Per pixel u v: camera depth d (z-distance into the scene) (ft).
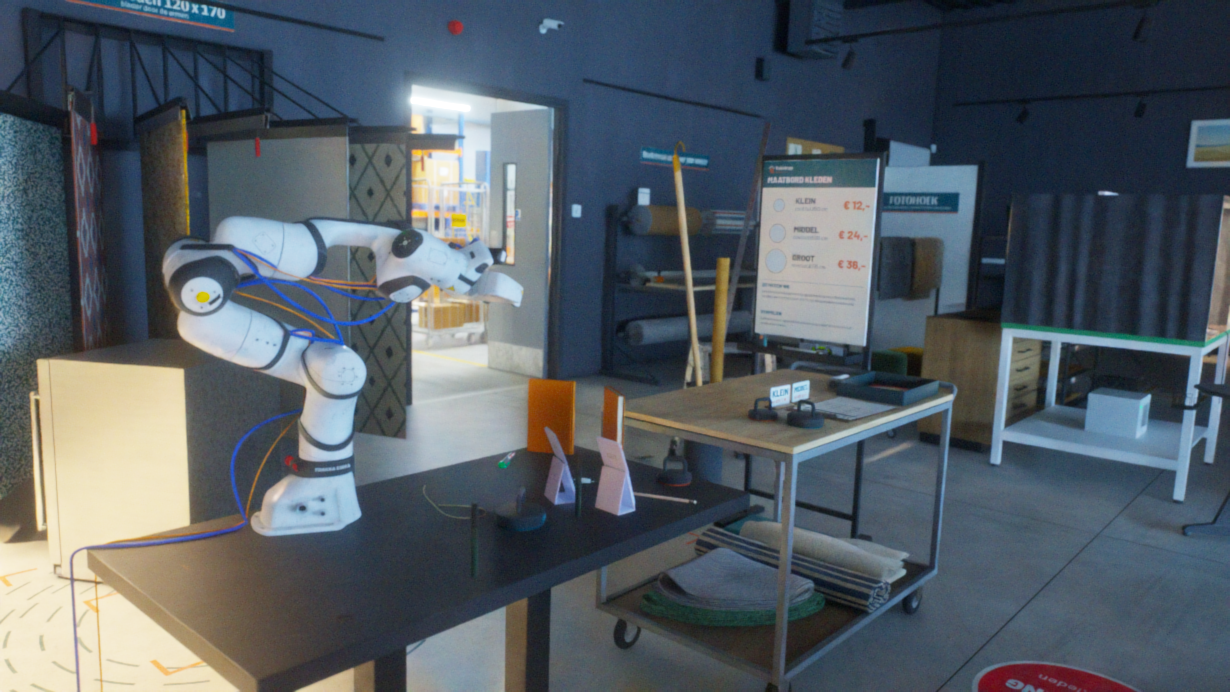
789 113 33.030
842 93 35.891
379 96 19.893
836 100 35.589
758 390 10.235
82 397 10.493
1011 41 40.328
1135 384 24.057
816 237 12.808
